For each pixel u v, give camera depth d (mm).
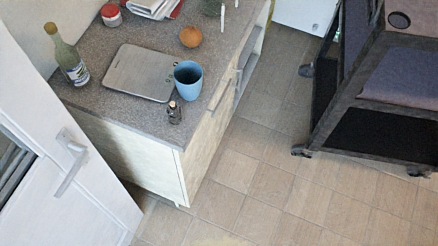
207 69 1192
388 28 1087
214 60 1209
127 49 1200
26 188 809
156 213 1862
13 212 794
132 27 1265
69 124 884
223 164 1990
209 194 1912
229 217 1860
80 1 1176
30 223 904
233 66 1496
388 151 1834
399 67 1491
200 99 1140
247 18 1295
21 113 707
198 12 1303
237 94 2057
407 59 1511
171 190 1610
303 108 2160
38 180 842
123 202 1469
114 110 1116
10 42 618
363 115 1924
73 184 1021
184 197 1632
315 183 1952
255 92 2203
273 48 2357
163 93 1126
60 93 1139
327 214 1879
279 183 1948
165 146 1127
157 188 1694
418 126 1902
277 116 2131
